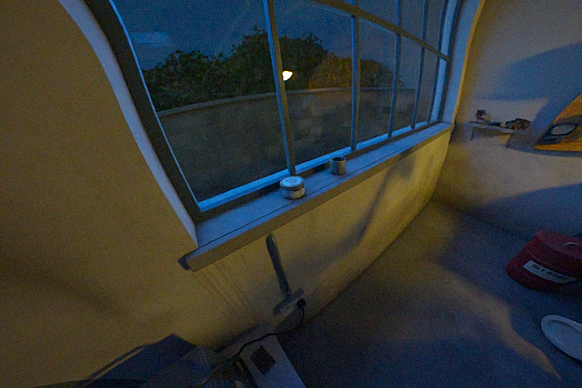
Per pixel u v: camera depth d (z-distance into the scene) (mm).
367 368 791
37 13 141
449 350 756
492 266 1125
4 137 155
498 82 1071
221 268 464
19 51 143
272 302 706
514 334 735
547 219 1092
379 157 781
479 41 1057
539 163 1036
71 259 232
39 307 226
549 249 784
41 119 163
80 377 313
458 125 1511
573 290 869
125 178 255
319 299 1033
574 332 654
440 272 1220
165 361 468
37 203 185
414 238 1584
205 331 529
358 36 553
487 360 674
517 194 1226
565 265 747
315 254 751
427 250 1433
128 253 298
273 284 652
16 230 183
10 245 186
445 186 1876
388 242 1506
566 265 744
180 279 397
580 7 775
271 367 535
